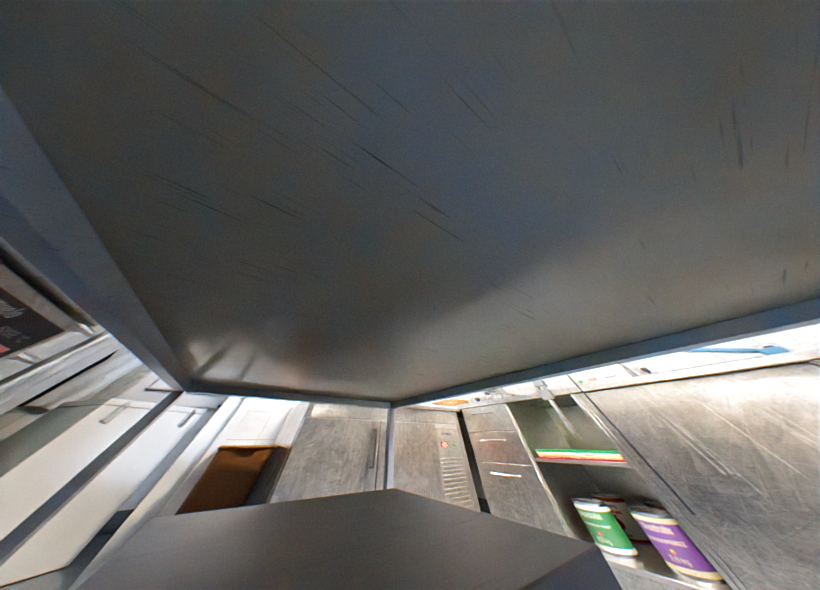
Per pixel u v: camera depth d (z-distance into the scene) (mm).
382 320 374
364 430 1076
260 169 166
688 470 716
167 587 110
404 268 261
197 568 126
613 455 886
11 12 105
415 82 126
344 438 994
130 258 246
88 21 108
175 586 111
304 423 953
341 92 130
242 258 247
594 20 108
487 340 449
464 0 103
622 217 202
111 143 151
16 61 119
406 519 205
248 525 191
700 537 638
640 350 447
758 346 1028
